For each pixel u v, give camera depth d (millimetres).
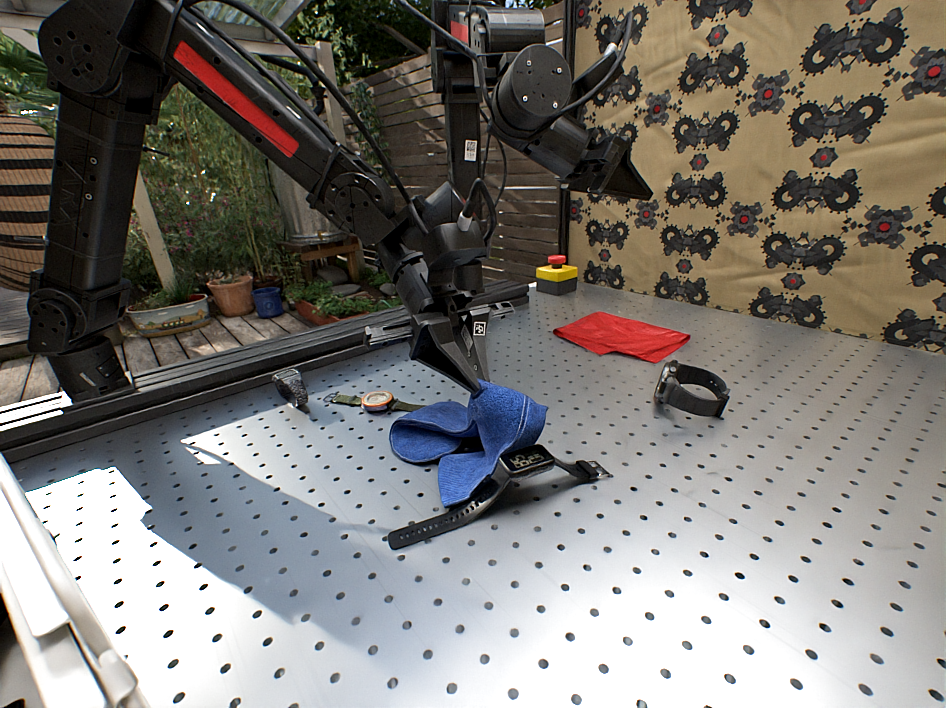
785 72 663
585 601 300
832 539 338
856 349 650
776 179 712
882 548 328
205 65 390
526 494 400
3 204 2831
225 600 314
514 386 595
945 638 267
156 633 294
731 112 733
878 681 247
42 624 163
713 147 769
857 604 289
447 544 351
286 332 3227
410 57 10161
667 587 307
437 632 285
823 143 654
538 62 405
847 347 658
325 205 435
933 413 491
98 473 460
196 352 2941
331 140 409
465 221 374
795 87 660
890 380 560
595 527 360
